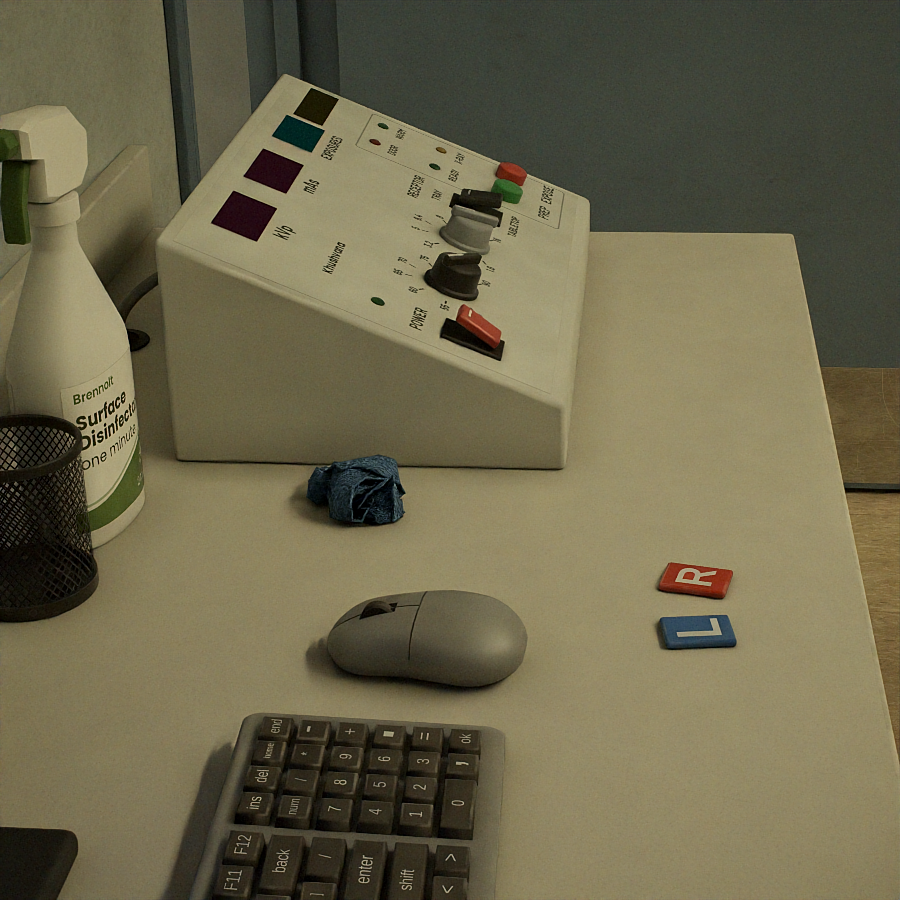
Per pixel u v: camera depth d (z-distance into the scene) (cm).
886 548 281.7
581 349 144.8
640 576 111.6
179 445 127.1
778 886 84.8
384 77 277.3
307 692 100.7
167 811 91.2
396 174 150.1
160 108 184.7
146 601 110.2
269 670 102.9
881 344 287.1
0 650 105.5
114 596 110.9
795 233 281.0
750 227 281.3
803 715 97.5
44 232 110.3
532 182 161.9
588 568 112.6
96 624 107.9
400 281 130.7
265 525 118.8
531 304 136.5
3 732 97.9
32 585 107.6
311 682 101.6
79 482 108.2
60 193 109.3
